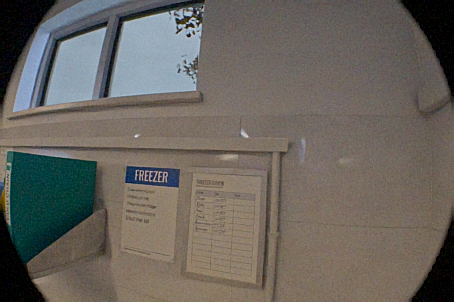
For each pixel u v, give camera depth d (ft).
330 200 1.733
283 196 1.834
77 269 2.321
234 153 1.987
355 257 1.625
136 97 2.251
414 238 1.514
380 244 1.586
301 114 1.888
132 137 2.207
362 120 1.734
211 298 1.884
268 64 2.019
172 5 3.040
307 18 1.972
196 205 1.980
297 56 1.956
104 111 2.475
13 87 3.272
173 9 3.148
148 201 2.154
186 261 1.935
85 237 1.984
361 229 1.641
